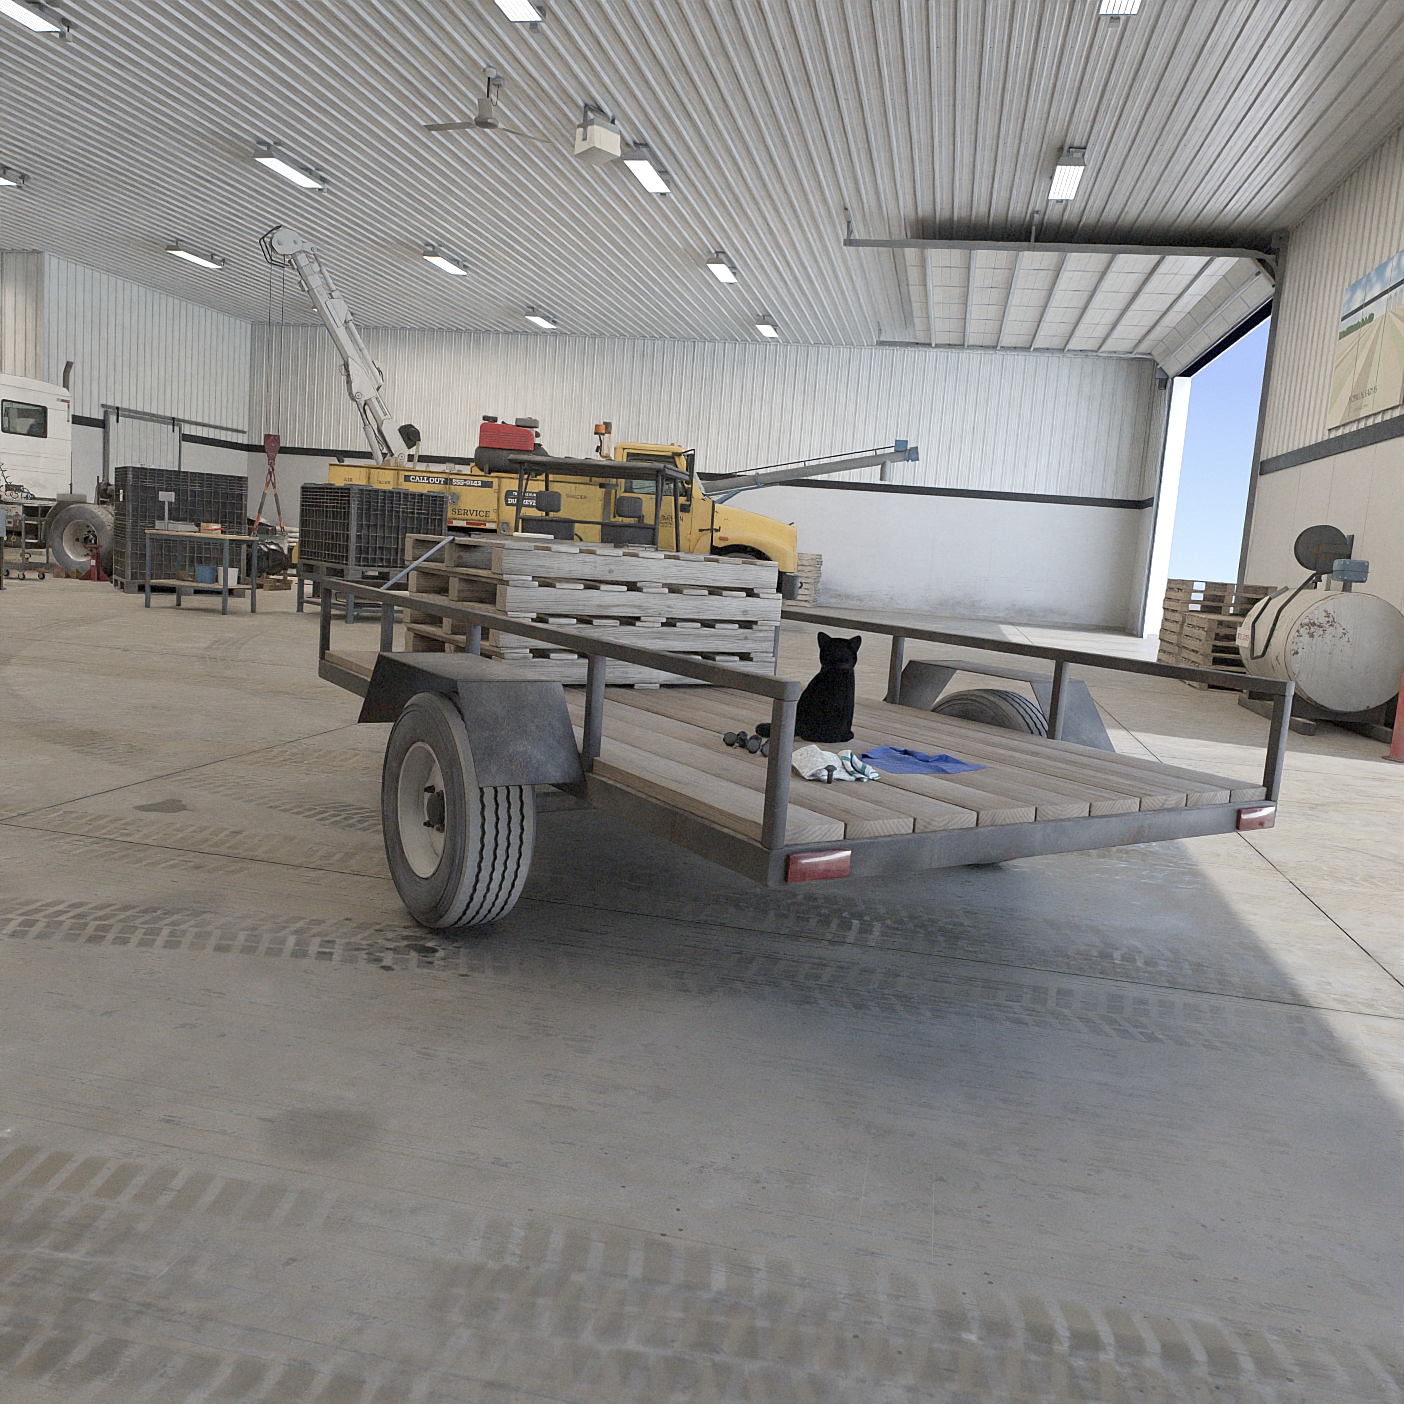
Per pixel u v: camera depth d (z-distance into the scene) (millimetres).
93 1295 1668
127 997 2691
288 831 4214
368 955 3071
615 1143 2209
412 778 3432
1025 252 15878
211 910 3321
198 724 6164
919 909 3850
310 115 13442
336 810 4571
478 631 3662
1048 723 4005
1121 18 9605
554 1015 2779
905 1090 2522
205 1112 2204
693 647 4609
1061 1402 1601
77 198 17851
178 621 11616
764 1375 1613
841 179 14263
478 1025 2689
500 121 13196
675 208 16120
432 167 15082
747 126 12771
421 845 3414
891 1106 2443
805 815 2539
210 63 12070
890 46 10493
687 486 16466
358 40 11230
